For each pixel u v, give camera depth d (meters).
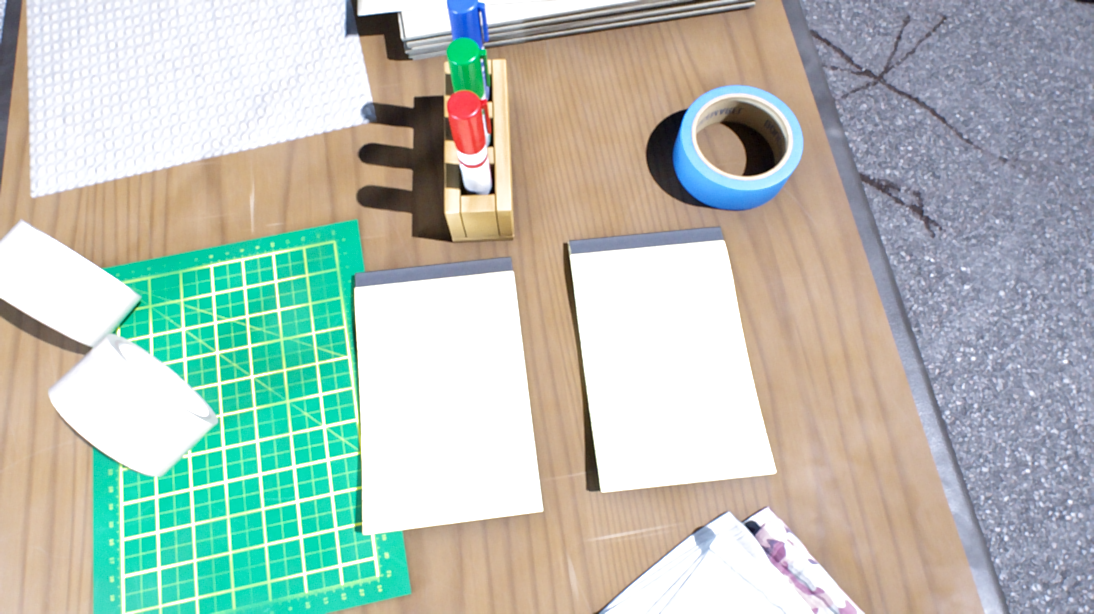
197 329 0.541
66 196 0.582
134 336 0.539
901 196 1.404
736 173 0.586
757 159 0.590
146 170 0.590
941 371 1.285
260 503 0.498
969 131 1.452
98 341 0.501
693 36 0.632
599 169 0.588
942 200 1.400
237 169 0.590
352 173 0.588
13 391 0.528
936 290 1.337
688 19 0.638
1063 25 1.540
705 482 0.503
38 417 0.522
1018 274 1.347
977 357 1.293
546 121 0.604
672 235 0.559
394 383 0.519
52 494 0.503
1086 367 1.286
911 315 1.321
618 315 0.537
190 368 0.531
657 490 0.501
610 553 0.488
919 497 0.499
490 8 0.602
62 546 0.491
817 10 1.557
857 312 0.545
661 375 0.522
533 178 0.585
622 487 0.487
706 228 0.561
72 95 0.615
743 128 0.600
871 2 1.564
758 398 0.523
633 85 0.615
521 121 0.604
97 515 0.496
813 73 0.618
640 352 0.529
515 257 0.562
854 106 1.474
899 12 1.554
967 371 1.285
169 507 0.497
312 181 0.586
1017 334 1.308
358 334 0.529
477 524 0.494
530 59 0.625
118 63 0.626
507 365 0.525
